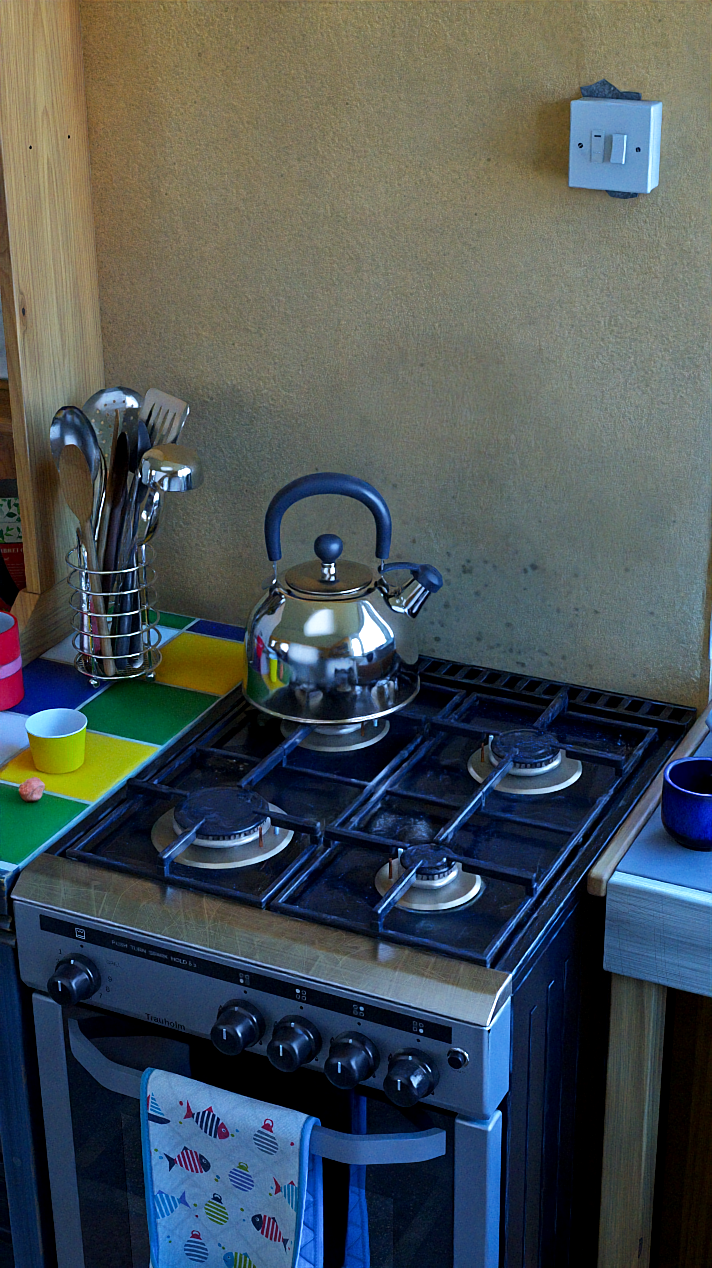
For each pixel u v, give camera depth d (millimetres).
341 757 2119
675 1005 2352
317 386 2245
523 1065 1808
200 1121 1831
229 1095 1821
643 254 2013
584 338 2077
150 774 2077
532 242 2061
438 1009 1712
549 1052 1872
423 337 2161
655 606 2159
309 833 1925
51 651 2360
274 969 1778
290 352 2243
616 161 1943
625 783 2058
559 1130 1954
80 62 2211
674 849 1888
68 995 1852
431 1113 1781
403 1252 1864
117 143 2238
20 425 2240
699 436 2061
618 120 1936
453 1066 1715
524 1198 1887
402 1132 1806
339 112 2101
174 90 2180
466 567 2247
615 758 2037
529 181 2036
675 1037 2371
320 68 2093
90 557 2225
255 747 2143
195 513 2388
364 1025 1757
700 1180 2376
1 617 2240
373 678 2101
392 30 2041
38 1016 1963
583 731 2167
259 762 2085
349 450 2258
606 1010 2041
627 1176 1995
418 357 2173
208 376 2305
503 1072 1756
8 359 2212
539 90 1994
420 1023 1725
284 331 2236
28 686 2273
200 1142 1848
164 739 2150
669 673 2184
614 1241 2035
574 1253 2097
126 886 1874
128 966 1860
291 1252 1835
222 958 1802
